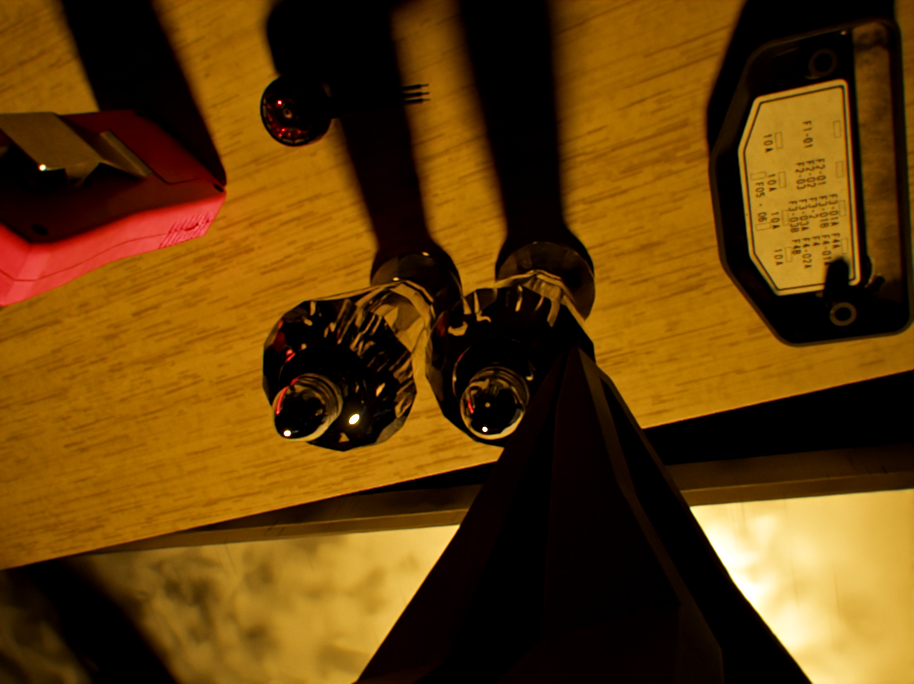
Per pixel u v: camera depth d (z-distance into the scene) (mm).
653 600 69
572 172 303
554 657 67
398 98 283
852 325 292
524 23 288
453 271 330
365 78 310
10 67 348
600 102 291
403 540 471
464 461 362
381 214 329
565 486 93
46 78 345
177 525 421
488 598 90
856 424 1008
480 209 317
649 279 310
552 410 112
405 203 324
